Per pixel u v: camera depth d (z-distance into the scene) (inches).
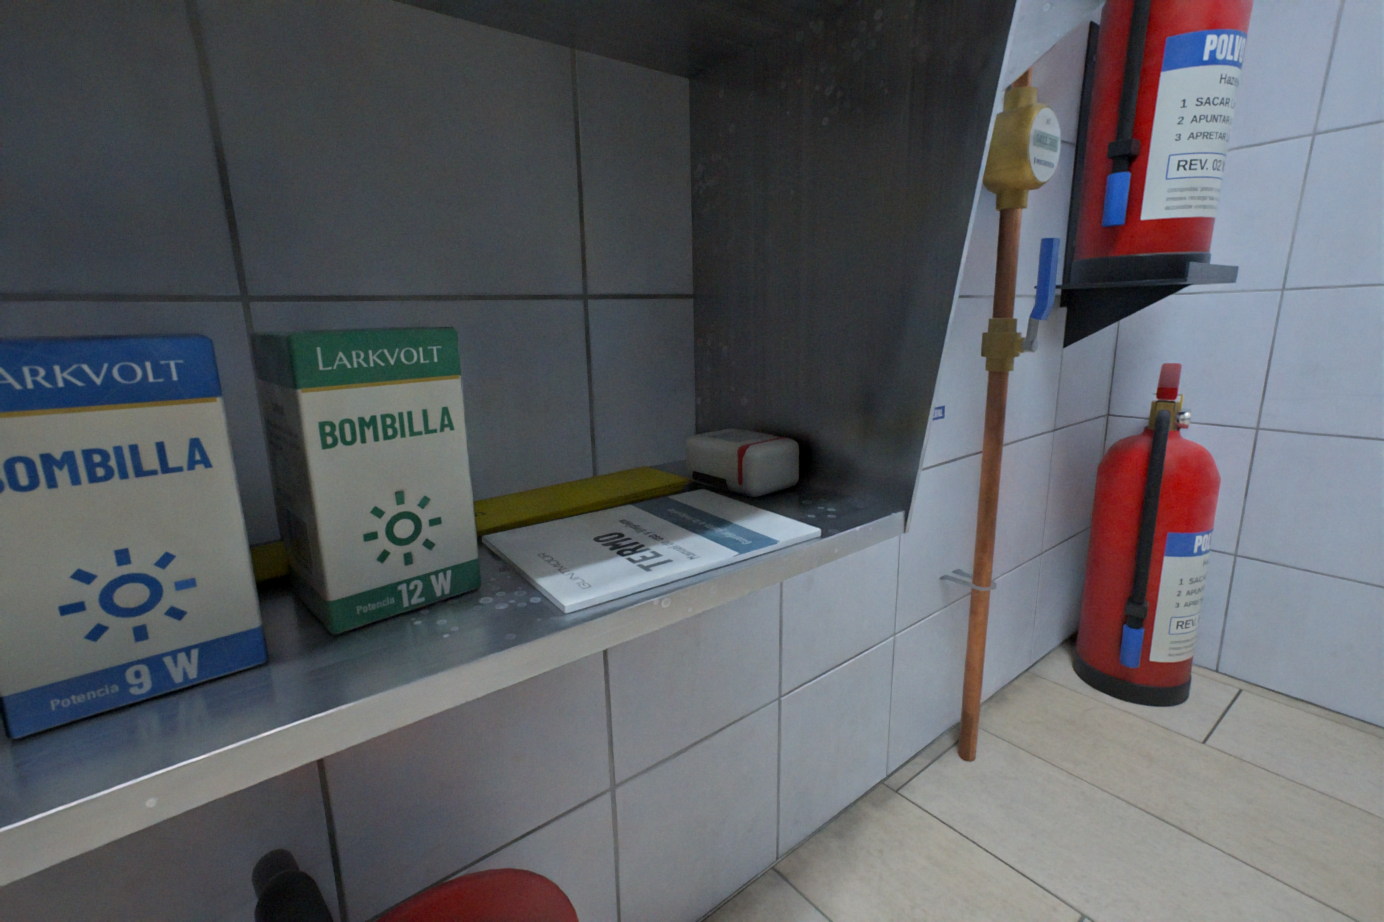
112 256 11.72
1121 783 31.53
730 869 25.55
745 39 16.04
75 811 6.43
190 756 7.01
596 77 16.96
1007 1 11.72
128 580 7.74
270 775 7.44
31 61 10.83
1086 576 39.79
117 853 13.14
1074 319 36.41
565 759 19.69
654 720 21.75
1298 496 36.62
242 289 12.97
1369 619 35.25
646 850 22.46
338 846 15.81
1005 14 11.77
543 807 19.45
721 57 17.14
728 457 16.45
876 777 31.60
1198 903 25.37
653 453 20.02
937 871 26.79
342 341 9.06
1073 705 37.68
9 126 10.78
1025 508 37.59
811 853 27.81
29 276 11.14
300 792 15.07
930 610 32.37
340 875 15.99
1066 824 29.10
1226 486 39.03
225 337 12.89
